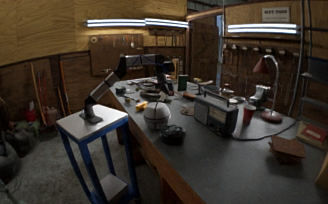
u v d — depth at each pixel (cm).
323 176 30.4
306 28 70.8
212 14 266.6
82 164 172.8
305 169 41.4
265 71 92.6
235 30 220.5
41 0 186.0
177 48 361.4
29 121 219.5
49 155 180.7
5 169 112.9
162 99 118.1
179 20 339.7
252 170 48.3
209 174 49.4
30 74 219.2
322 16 100.0
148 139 73.7
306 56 136.5
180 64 371.6
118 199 105.9
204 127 82.5
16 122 219.2
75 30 240.3
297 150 47.9
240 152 59.4
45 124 229.0
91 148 207.3
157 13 308.2
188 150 63.7
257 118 89.6
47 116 244.1
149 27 310.7
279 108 187.7
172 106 113.9
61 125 77.5
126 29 288.5
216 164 54.0
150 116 76.8
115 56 292.9
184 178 48.5
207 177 48.1
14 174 126.1
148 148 83.2
